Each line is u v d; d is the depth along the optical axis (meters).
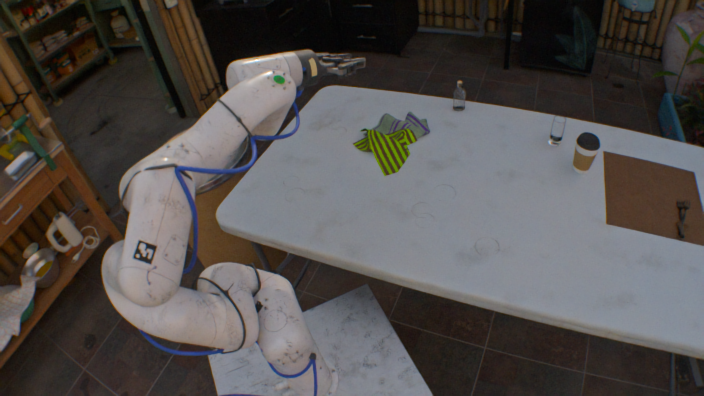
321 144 1.262
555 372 1.344
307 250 0.978
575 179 1.012
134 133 2.992
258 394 0.899
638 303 0.736
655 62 2.773
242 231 1.054
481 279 0.848
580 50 2.520
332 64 0.793
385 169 1.137
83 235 1.825
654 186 0.950
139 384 1.516
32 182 1.387
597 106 2.438
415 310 1.627
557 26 2.481
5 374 1.575
